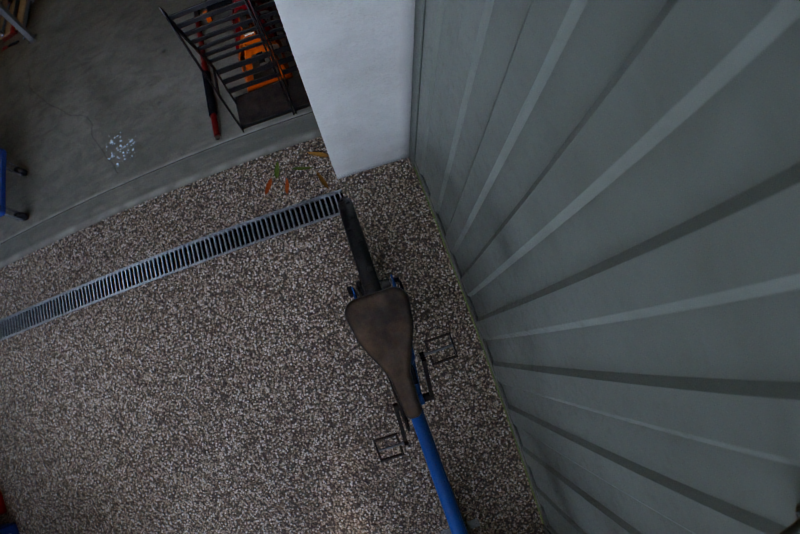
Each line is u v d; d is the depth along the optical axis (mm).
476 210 1223
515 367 1349
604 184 546
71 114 2050
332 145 1621
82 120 2039
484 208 1150
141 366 1772
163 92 2058
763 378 344
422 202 1917
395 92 1404
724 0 248
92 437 1700
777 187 272
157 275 1866
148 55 2116
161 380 1760
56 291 1842
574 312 768
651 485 619
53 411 1720
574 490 1072
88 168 1975
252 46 1654
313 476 1683
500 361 1573
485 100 861
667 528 601
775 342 320
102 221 1913
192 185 1943
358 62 1184
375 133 1642
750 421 362
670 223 439
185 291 1841
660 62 350
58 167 1982
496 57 727
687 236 405
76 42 2167
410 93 1439
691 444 497
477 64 823
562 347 906
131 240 1891
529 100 662
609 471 793
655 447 600
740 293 351
